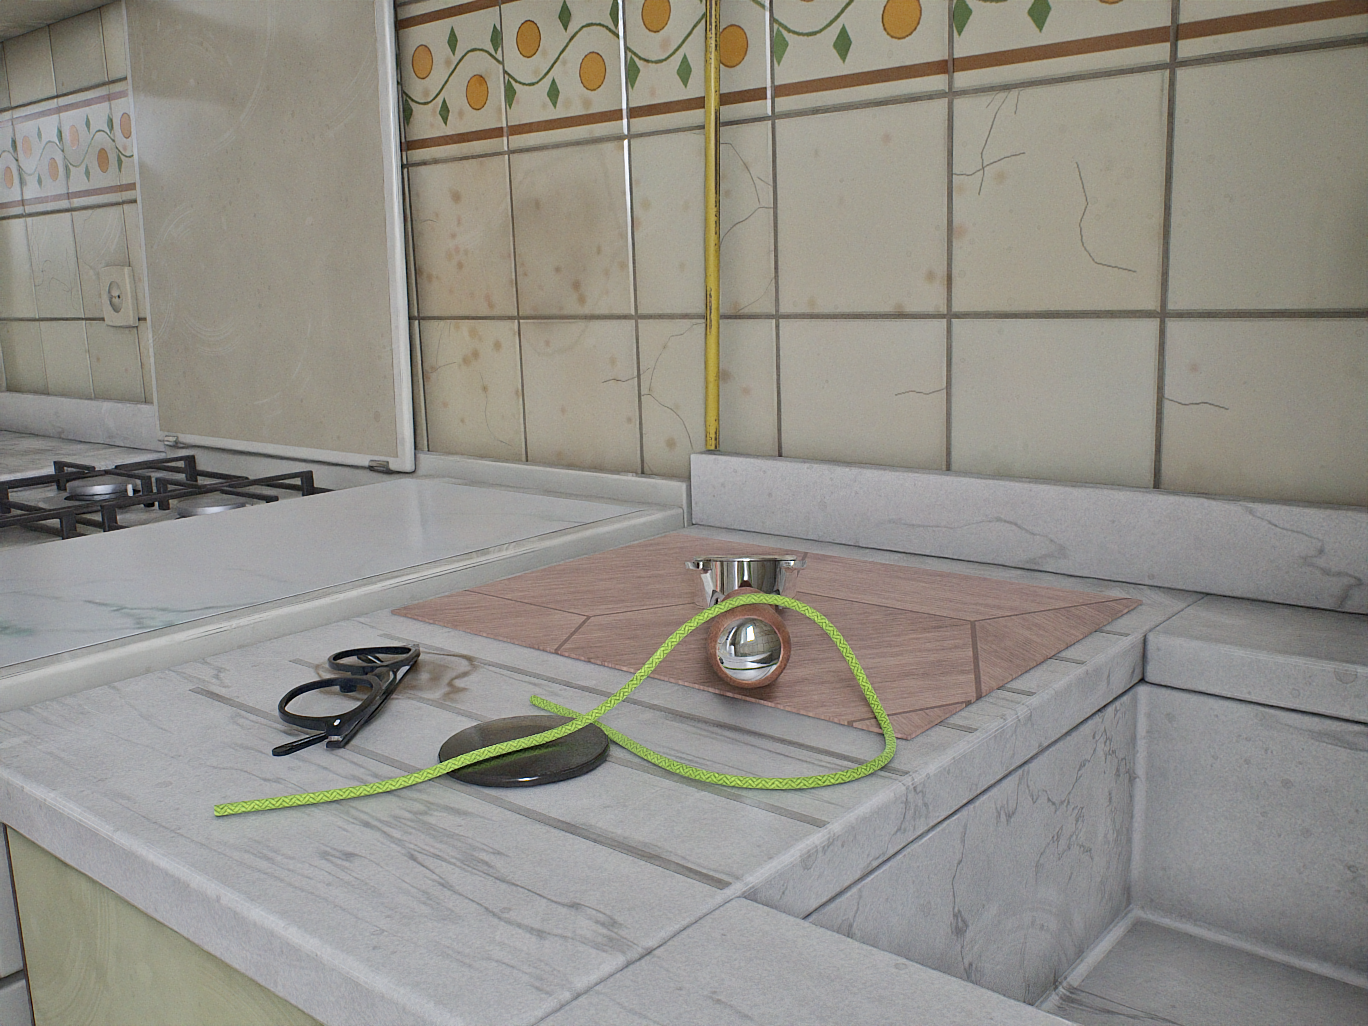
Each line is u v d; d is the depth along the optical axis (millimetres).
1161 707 701
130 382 1692
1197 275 766
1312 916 666
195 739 587
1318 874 660
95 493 1368
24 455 1640
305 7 1266
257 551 920
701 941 395
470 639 733
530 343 1165
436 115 1197
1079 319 821
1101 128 789
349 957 393
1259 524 746
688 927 404
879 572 847
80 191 1694
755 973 376
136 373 1677
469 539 935
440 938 402
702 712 599
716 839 465
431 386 1271
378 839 475
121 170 1611
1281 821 668
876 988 366
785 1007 358
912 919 525
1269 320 745
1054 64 802
